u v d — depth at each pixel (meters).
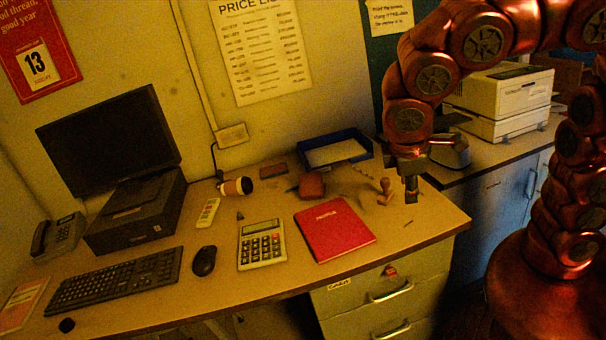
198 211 0.932
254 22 0.935
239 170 1.150
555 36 0.230
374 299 0.710
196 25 0.900
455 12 0.262
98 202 1.088
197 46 0.933
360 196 0.813
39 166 0.954
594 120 0.331
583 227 0.415
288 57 1.019
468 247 1.019
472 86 0.956
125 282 0.645
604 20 0.198
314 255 0.630
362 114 1.200
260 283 0.602
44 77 0.812
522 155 0.856
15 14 0.705
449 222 0.632
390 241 0.630
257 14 0.924
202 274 0.634
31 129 0.887
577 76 1.038
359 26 1.030
